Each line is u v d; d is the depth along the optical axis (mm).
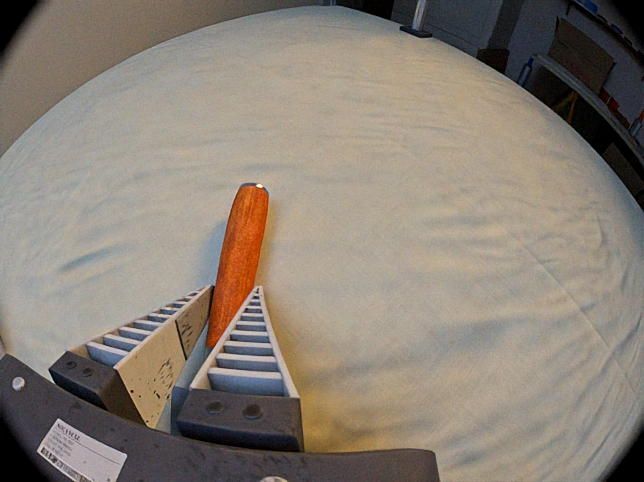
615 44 586
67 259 152
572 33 727
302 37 399
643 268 200
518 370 139
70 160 211
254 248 152
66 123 255
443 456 111
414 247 185
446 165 235
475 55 1288
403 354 146
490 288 172
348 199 202
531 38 1189
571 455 91
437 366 142
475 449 111
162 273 158
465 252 186
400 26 492
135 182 197
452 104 307
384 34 457
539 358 143
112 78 325
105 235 168
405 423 123
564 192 246
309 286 164
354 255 178
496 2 916
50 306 128
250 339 91
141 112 256
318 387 133
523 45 1285
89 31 256
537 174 253
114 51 339
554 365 139
